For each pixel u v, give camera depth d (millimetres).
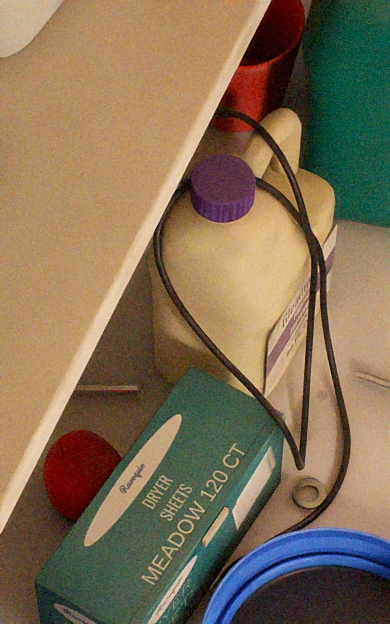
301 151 1420
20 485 858
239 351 1285
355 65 1297
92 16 1006
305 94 1371
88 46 994
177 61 988
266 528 1305
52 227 928
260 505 1301
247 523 1291
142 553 1189
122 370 1376
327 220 1303
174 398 1252
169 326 1298
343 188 1413
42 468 1331
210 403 1250
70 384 886
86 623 1181
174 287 1254
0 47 981
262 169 1240
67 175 946
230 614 1257
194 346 1301
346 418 1347
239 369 1304
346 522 1307
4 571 1286
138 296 1413
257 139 1240
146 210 934
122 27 1001
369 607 1266
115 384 1357
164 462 1225
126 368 1377
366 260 1432
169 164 950
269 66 1415
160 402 1361
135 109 970
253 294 1232
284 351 1345
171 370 1345
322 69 1315
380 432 1348
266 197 1229
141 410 1357
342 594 1272
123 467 1223
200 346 1297
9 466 853
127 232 926
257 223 1213
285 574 1281
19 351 887
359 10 1265
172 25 1002
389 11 1260
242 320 1251
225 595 1257
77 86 978
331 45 1294
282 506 1314
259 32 1509
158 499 1210
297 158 1310
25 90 977
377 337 1393
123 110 969
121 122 965
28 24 977
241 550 1295
